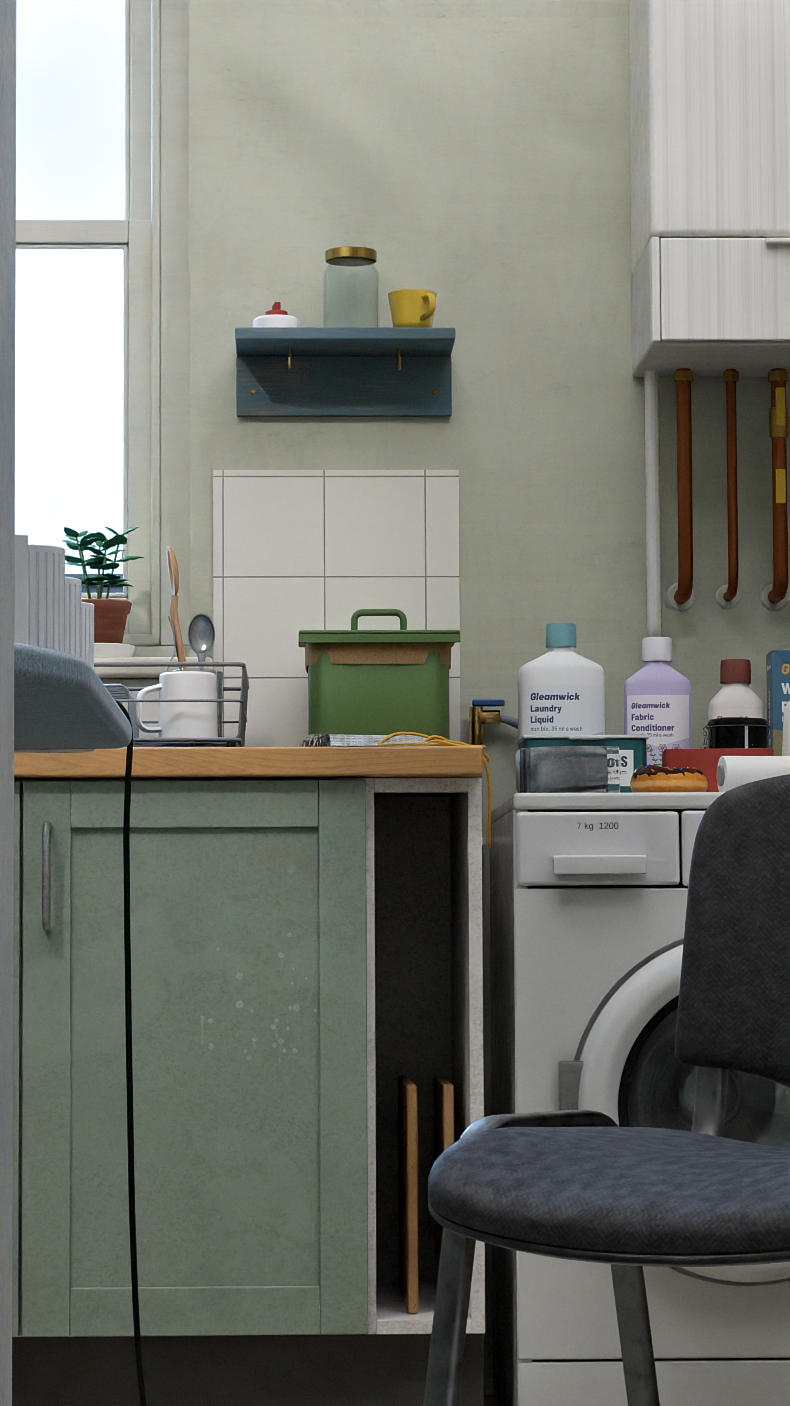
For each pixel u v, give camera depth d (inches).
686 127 191.74
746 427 202.53
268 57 203.34
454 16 203.86
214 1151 175.38
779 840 125.55
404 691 191.29
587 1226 106.51
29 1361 176.50
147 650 207.38
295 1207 175.29
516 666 201.08
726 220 191.41
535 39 203.90
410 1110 179.00
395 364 201.56
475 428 202.06
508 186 203.19
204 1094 175.59
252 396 201.17
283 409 201.17
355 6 203.73
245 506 200.99
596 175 203.39
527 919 176.38
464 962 181.76
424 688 191.34
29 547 114.54
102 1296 174.36
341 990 175.87
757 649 201.57
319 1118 175.67
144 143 212.51
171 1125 175.42
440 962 197.62
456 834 190.38
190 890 176.34
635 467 202.16
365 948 176.07
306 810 176.50
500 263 202.83
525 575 201.49
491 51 203.76
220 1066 175.71
